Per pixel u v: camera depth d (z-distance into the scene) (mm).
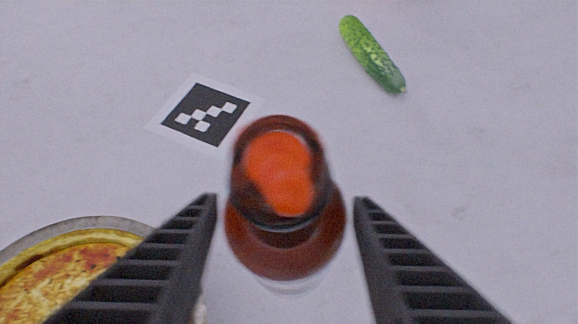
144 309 89
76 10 577
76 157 437
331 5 592
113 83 499
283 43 544
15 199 408
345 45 544
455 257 381
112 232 347
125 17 570
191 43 542
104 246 350
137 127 461
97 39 543
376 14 582
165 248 114
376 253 114
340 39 551
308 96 492
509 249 386
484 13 587
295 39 549
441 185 424
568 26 574
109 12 575
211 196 148
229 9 583
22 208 402
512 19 581
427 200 414
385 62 486
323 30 561
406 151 448
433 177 430
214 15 575
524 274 373
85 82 499
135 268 106
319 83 504
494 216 405
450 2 601
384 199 414
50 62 517
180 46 538
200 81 503
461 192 420
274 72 514
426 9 591
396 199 414
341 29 526
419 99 492
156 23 564
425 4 597
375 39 511
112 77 504
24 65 514
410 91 499
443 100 491
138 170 429
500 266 377
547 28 571
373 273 113
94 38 544
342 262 376
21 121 463
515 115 480
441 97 494
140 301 99
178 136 455
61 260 342
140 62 520
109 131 457
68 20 564
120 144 447
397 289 97
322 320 347
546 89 504
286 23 568
